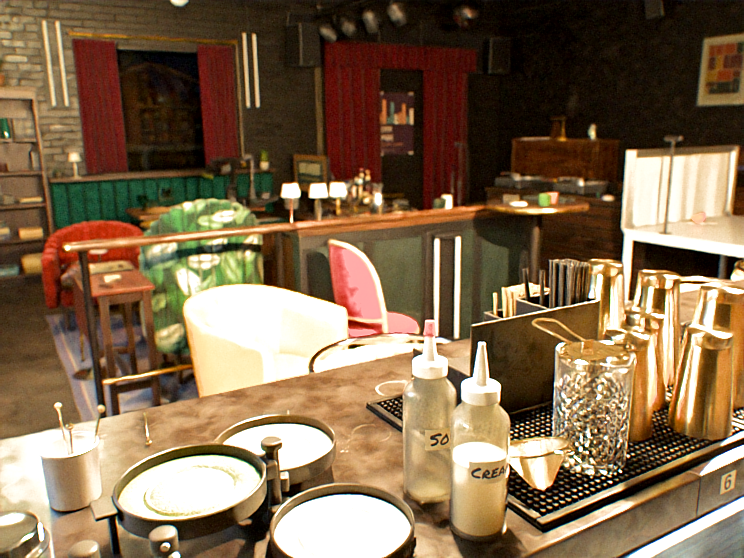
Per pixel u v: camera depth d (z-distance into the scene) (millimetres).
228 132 7513
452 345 1265
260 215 7997
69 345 4647
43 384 3942
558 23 8446
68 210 6823
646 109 7495
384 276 3827
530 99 9047
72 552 471
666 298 1013
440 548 655
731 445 847
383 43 8143
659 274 1033
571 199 3829
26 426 3380
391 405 975
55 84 6621
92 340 3079
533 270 3885
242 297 3055
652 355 929
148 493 646
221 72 7348
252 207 6299
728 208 5301
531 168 8707
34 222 6754
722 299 922
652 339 925
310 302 3068
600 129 8090
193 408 994
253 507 623
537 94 8920
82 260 2990
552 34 8556
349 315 3360
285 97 7904
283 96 7889
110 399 3333
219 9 7314
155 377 3428
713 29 6703
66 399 3715
